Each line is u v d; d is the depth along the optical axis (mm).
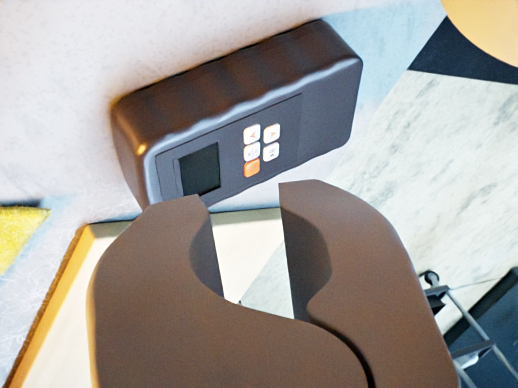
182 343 135
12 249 331
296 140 338
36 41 259
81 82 285
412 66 2109
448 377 119
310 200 190
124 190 352
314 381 122
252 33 315
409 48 389
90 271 369
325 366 125
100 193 344
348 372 123
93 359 135
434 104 2366
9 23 248
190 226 182
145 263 164
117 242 180
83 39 269
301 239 182
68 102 289
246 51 315
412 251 3339
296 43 319
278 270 2716
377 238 160
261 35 319
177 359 132
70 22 260
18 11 246
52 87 279
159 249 170
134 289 154
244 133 311
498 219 3650
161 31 287
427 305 137
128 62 290
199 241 179
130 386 127
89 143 314
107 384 128
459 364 3304
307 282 188
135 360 133
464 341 4790
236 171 331
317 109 328
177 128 291
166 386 126
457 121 2551
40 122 290
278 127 320
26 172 306
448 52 2156
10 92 270
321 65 311
